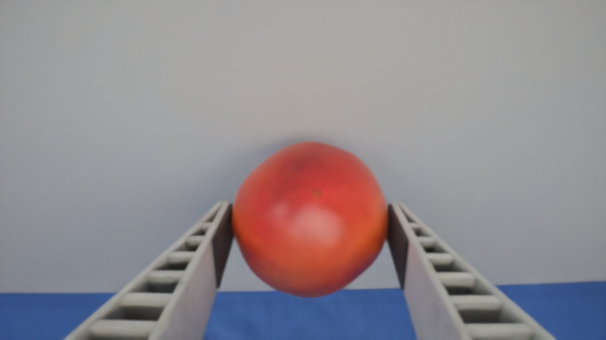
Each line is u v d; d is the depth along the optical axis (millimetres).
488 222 251
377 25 123
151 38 125
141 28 122
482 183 208
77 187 204
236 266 313
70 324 358
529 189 215
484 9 118
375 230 129
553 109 158
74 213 229
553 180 207
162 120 159
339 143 175
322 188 122
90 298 370
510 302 88
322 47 130
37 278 335
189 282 99
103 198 214
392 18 120
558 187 214
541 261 320
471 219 247
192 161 185
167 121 160
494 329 80
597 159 190
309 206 120
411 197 220
